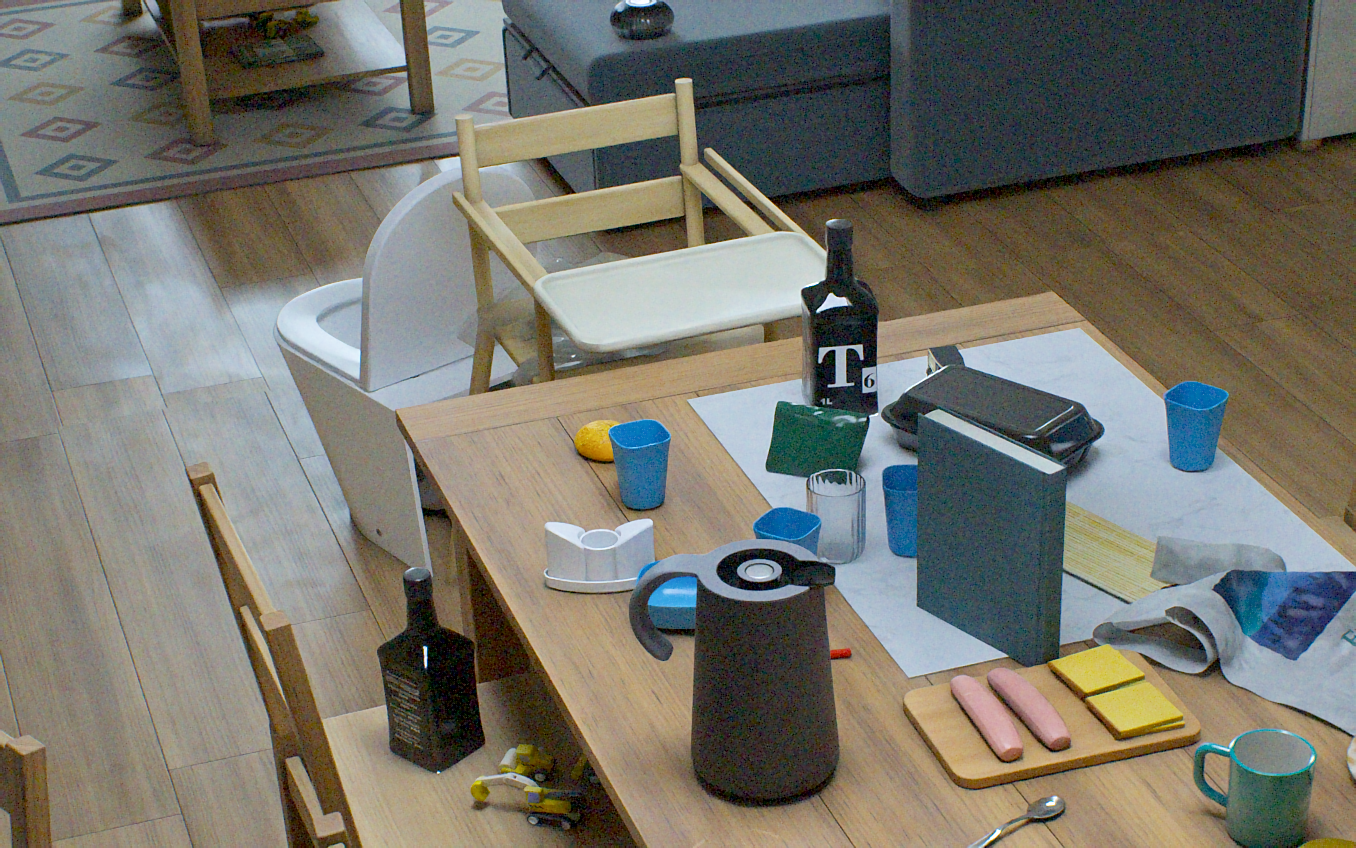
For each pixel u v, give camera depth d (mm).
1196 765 2518
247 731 3984
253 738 3968
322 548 4457
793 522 2911
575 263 5440
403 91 6336
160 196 5817
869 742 2671
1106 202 5618
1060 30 5416
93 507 4609
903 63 5404
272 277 5433
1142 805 2562
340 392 4310
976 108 5446
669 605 2832
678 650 2834
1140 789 2585
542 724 3205
